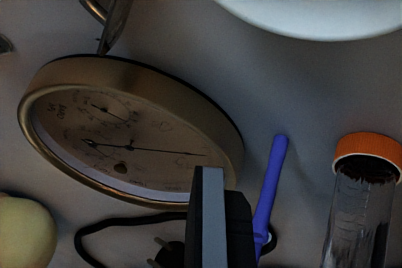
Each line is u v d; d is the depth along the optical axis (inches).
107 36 10.30
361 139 11.46
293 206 15.04
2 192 19.48
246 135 12.89
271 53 10.43
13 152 17.15
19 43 12.39
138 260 22.21
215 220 5.05
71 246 23.10
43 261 18.99
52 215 20.73
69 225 21.10
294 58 10.37
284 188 14.39
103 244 21.80
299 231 16.17
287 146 12.43
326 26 8.51
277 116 11.97
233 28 10.17
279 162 12.15
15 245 18.25
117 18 10.10
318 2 8.51
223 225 5.01
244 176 14.45
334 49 9.91
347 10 8.38
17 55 12.80
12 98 14.47
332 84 10.67
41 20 11.52
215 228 4.97
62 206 19.71
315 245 16.64
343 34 8.38
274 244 16.78
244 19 8.60
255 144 13.09
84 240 22.03
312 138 12.27
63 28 11.53
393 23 7.96
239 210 5.45
